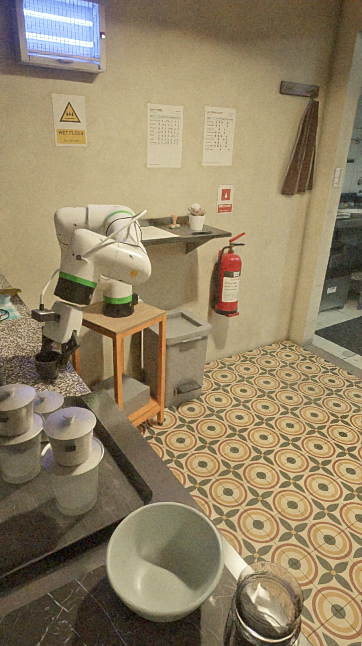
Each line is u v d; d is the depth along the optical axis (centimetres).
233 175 245.5
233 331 294.8
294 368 289.7
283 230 284.6
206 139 227.0
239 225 262.0
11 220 188.8
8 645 47.7
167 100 207.4
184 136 219.5
